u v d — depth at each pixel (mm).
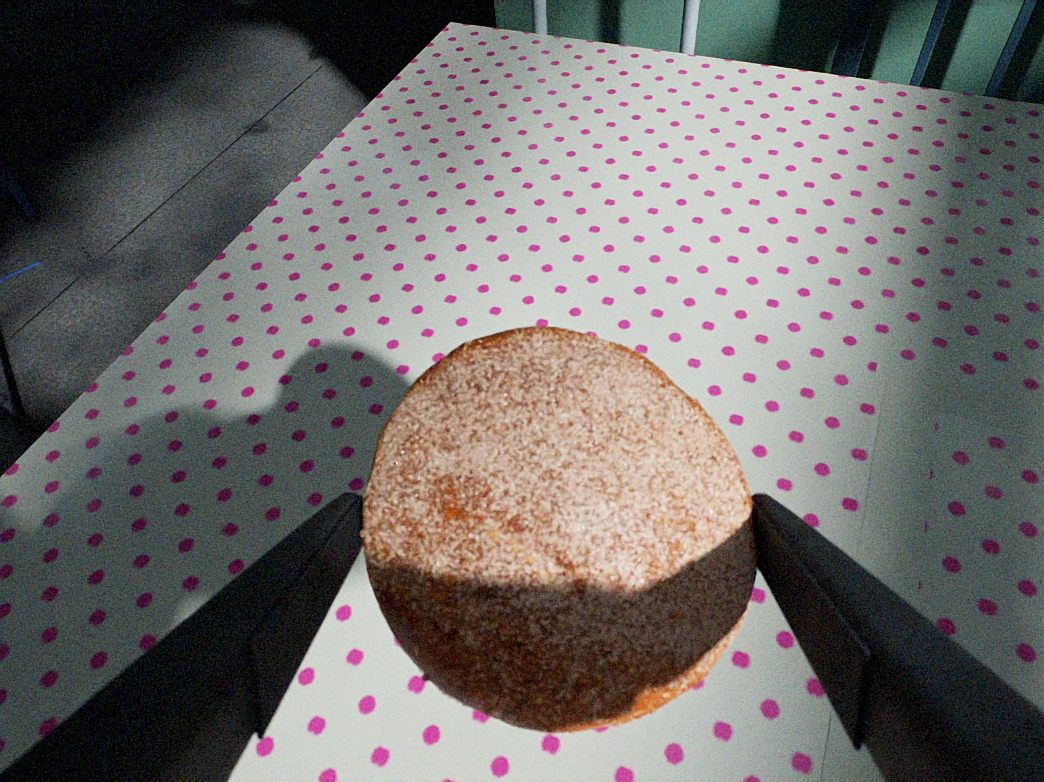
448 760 320
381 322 492
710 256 510
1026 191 531
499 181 582
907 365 438
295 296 514
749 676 334
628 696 156
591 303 490
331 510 166
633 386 162
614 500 151
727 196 550
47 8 2596
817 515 381
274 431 441
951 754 87
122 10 2537
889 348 448
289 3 2472
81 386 1434
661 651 154
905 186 544
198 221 1742
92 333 1526
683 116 622
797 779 306
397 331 486
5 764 331
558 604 150
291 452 430
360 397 453
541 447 153
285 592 130
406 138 630
